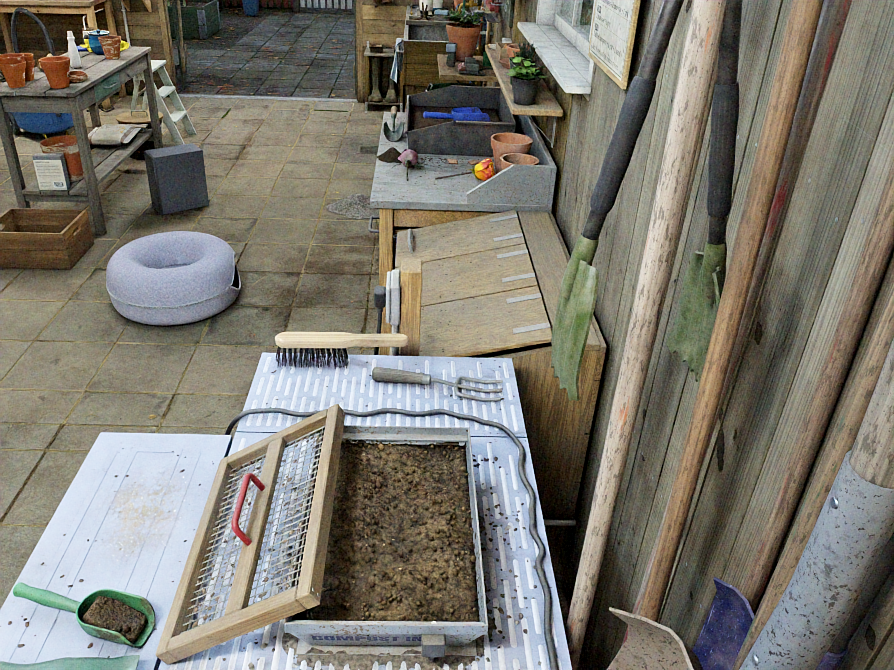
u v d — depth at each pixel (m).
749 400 1.025
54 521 1.158
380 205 2.388
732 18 0.820
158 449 1.316
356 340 1.539
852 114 0.793
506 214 2.369
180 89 6.965
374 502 1.135
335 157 5.407
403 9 6.398
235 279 3.636
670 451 1.326
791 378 0.913
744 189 1.053
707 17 0.622
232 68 7.836
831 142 0.834
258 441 1.247
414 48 4.942
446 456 1.234
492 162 2.538
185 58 6.987
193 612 0.996
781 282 0.944
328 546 1.050
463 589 0.990
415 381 1.510
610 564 1.688
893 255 0.719
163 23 6.396
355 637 0.945
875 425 0.375
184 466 1.283
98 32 4.400
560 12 2.828
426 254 2.229
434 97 3.248
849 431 0.590
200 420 2.726
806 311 0.881
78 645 0.971
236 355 3.108
